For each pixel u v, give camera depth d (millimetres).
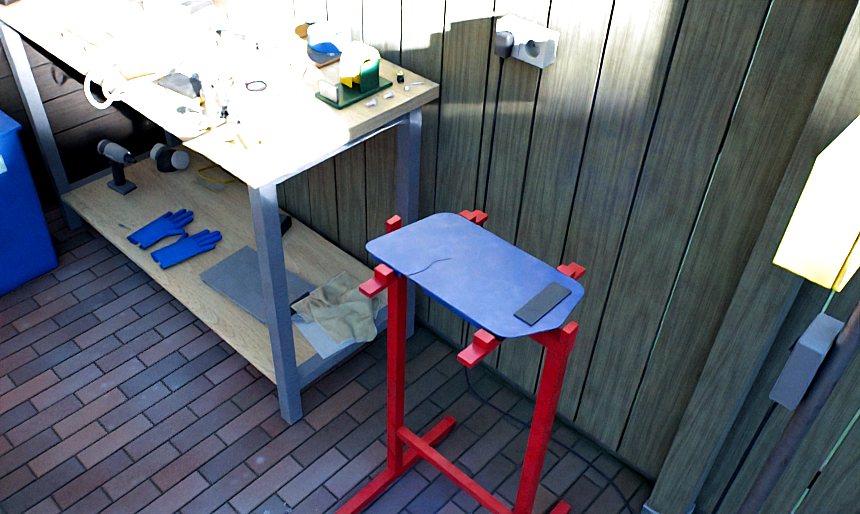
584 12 1511
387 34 1945
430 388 2288
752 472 1775
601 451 2152
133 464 2064
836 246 727
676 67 1427
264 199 1650
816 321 1019
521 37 1584
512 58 1693
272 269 1782
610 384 1976
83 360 2339
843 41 1118
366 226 2449
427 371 2348
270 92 1820
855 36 1104
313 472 2052
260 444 2119
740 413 1716
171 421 2171
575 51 1569
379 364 2358
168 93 1787
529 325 1272
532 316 1285
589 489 2035
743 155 1416
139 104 1780
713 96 1402
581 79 1592
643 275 1723
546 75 1651
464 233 1459
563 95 1644
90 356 2352
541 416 1428
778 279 1379
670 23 1394
